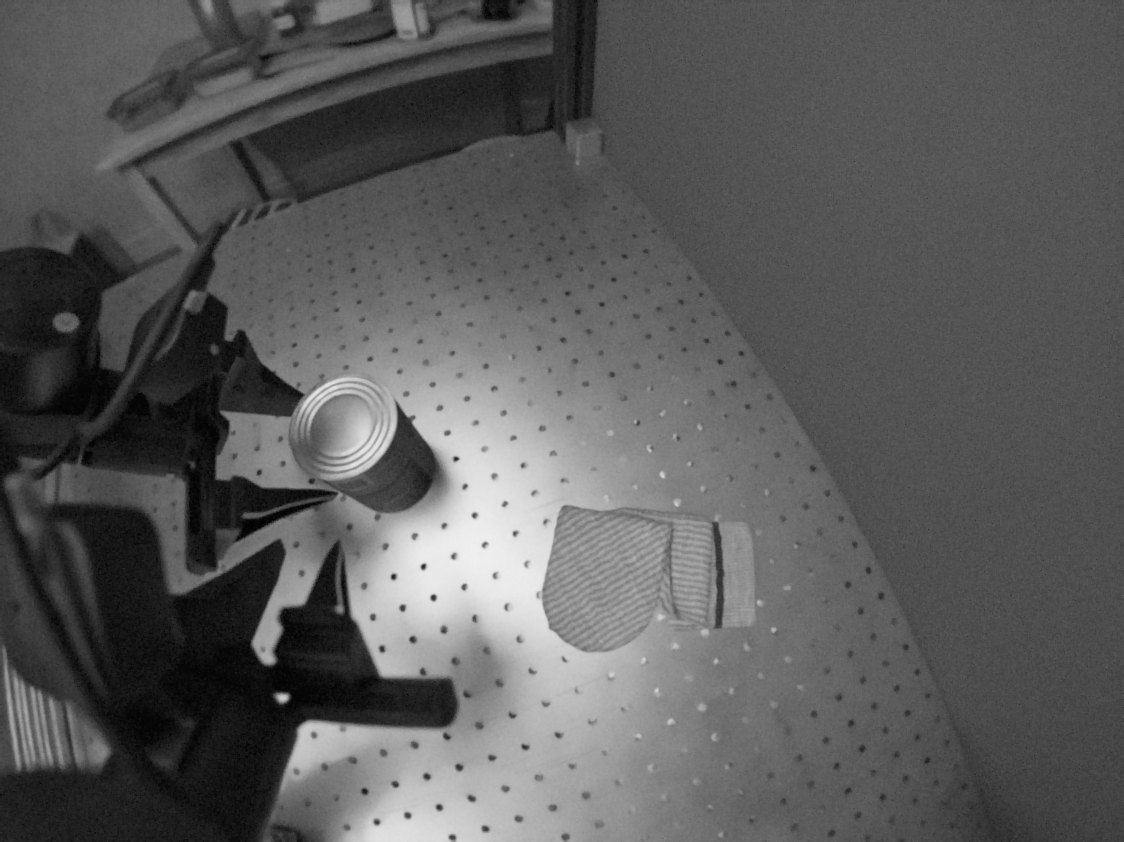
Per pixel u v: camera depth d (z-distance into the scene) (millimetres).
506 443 373
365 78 834
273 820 226
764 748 258
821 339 319
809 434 369
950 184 177
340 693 133
